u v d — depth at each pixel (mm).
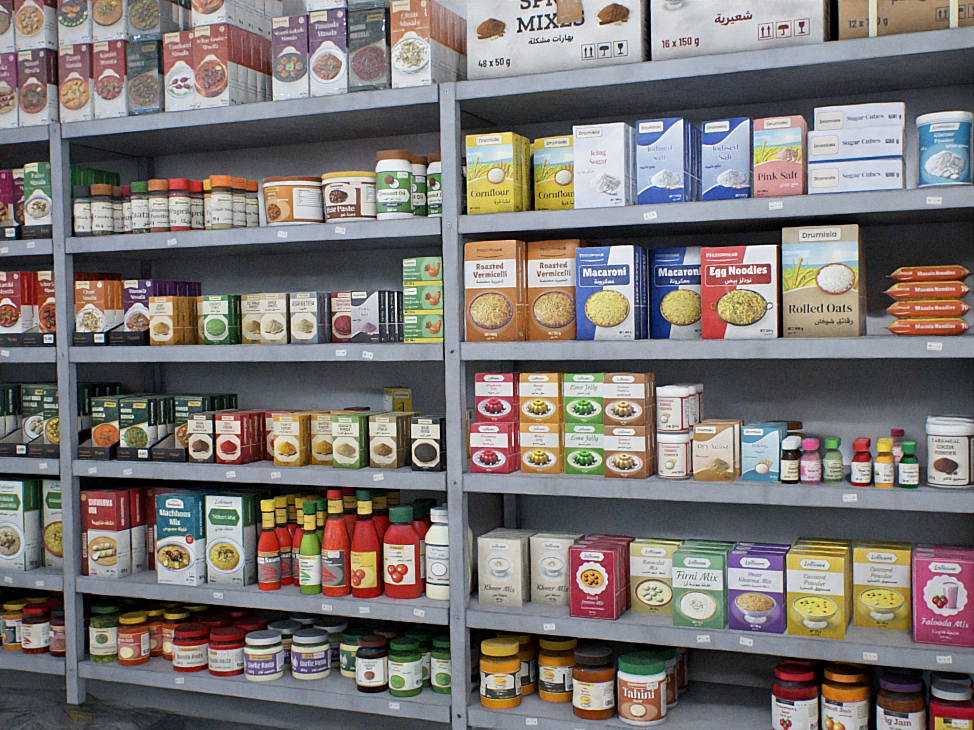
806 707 1970
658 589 2119
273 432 2440
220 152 2730
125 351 2465
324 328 2321
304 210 2322
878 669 2209
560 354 2093
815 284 1948
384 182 2225
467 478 2173
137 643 2510
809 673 1979
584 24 2071
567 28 2083
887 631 1982
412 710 2237
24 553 2611
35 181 2561
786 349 1941
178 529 2439
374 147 2574
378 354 2235
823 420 2229
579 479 2089
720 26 1980
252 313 2391
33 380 2973
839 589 1934
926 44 1840
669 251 2126
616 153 2051
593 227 2075
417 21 2195
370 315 2249
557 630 2117
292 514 2463
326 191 2292
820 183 1941
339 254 2619
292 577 2428
